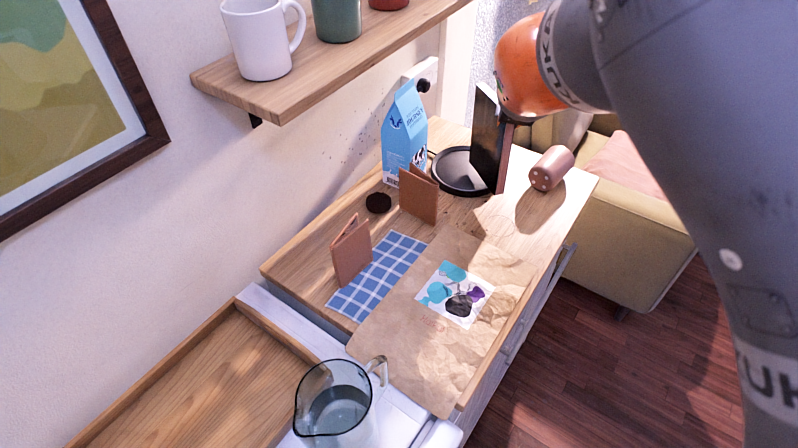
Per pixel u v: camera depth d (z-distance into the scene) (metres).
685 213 0.221
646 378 1.611
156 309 0.775
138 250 0.694
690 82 0.181
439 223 1.008
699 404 1.540
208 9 0.622
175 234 0.741
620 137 1.788
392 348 0.793
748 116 0.170
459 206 1.044
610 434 1.480
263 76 0.606
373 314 0.841
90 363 0.707
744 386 0.235
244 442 0.700
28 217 0.525
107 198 0.616
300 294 0.881
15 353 0.598
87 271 0.637
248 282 0.957
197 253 0.800
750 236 0.190
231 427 0.716
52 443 0.709
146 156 0.639
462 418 0.986
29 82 0.478
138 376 0.805
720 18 0.168
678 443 1.454
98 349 0.708
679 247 1.354
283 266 0.931
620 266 1.530
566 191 1.072
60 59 0.494
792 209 0.173
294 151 0.902
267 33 0.568
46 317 0.614
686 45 0.177
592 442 1.465
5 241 0.531
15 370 0.607
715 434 1.470
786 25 0.159
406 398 0.753
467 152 1.160
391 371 0.773
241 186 0.821
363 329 0.820
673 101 0.190
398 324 0.827
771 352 0.205
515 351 0.882
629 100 0.213
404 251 0.951
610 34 0.210
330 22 0.666
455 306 0.850
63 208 0.572
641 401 1.554
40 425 0.676
